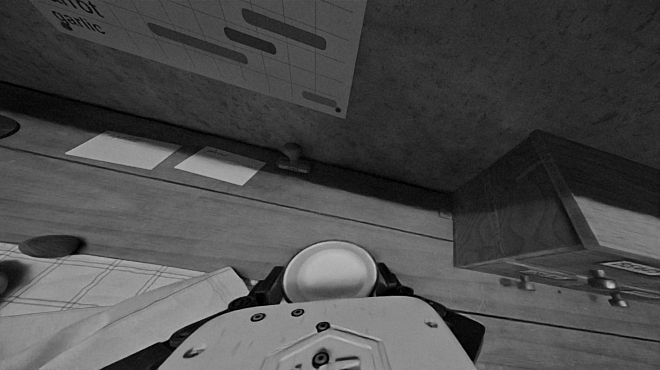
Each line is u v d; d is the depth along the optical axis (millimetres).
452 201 430
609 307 376
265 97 291
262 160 365
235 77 267
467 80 232
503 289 339
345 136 341
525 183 258
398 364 62
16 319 183
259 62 245
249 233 284
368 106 281
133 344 183
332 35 209
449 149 335
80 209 248
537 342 301
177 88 298
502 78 225
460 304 304
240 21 208
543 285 366
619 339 342
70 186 260
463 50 206
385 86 252
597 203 195
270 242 284
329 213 337
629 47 186
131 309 187
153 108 342
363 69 237
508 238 250
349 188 380
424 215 390
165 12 210
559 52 197
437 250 350
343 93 267
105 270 221
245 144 377
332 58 229
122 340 179
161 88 302
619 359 320
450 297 306
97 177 275
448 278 324
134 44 245
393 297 99
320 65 238
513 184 277
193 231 267
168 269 236
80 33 242
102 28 233
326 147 373
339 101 279
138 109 350
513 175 284
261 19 204
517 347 289
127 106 347
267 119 330
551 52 197
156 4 205
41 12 227
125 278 221
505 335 295
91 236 235
